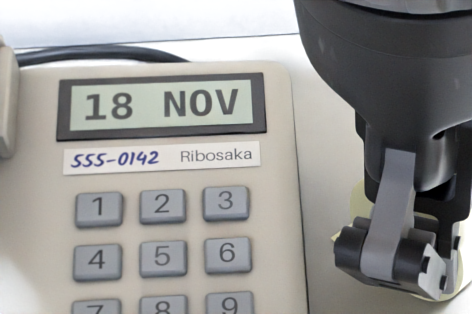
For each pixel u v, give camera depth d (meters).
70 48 0.532
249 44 0.550
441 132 0.315
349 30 0.279
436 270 0.349
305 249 0.458
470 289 0.447
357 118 0.343
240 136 0.427
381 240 0.319
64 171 0.413
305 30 0.301
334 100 0.524
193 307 0.389
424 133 0.307
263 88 0.438
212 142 0.425
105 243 0.399
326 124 0.512
